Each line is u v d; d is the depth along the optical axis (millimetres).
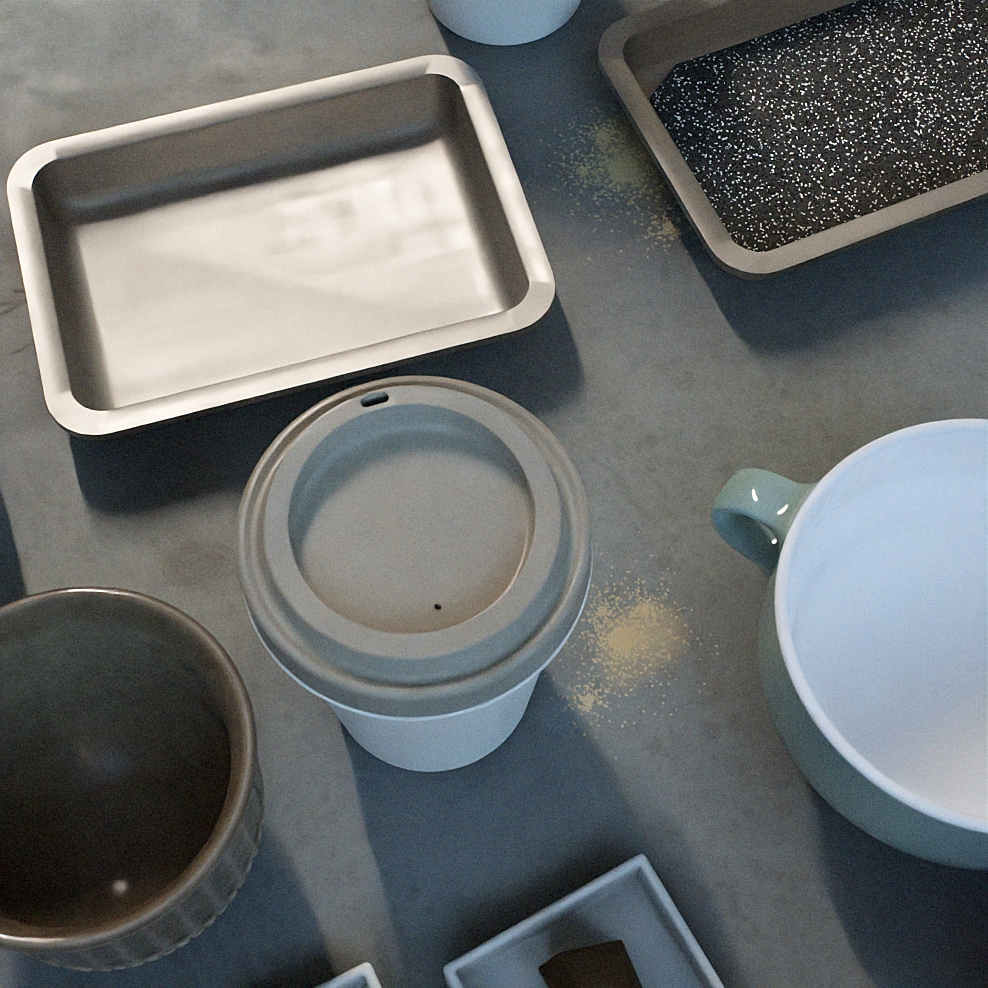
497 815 482
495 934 466
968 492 476
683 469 534
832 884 472
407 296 563
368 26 623
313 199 582
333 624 390
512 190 556
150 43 620
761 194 577
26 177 561
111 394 546
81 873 464
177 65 615
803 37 610
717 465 535
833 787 426
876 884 471
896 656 494
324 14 626
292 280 566
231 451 539
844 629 490
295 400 548
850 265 570
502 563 405
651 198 585
